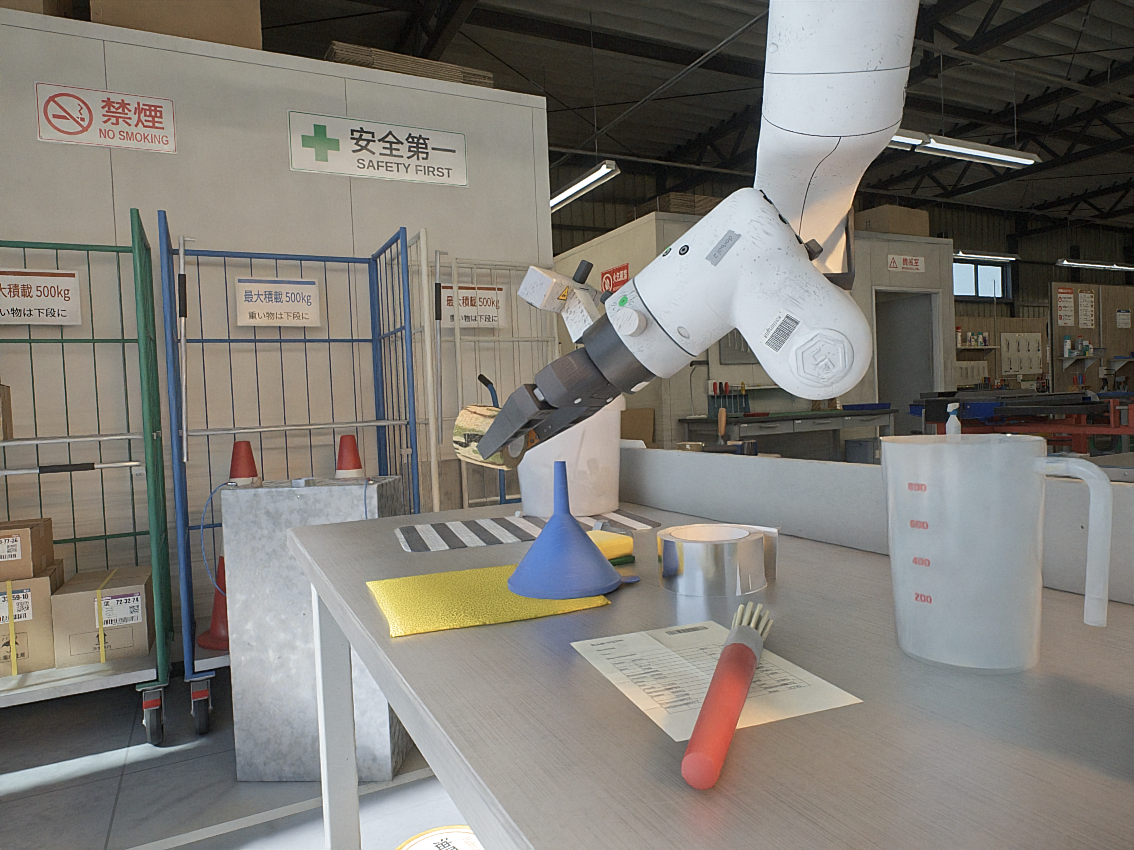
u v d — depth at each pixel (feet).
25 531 7.598
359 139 10.524
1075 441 15.816
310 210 10.234
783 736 1.302
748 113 24.284
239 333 9.835
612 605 2.173
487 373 11.442
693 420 19.163
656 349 1.673
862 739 1.278
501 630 1.980
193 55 9.563
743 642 1.557
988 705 1.391
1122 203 39.744
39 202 8.828
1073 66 22.816
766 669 1.617
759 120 25.675
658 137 26.880
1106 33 20.342
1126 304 28.019
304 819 6.059
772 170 1.668
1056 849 0.956
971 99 24.790
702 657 1.708
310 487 6.584
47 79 8.855
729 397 19.071
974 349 38.704
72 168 8.975
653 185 30.139
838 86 1.363
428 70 11.449
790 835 1.011
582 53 20.172
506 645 1.855
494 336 11.251
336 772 3.778
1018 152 18.134
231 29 10.045
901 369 25.968
